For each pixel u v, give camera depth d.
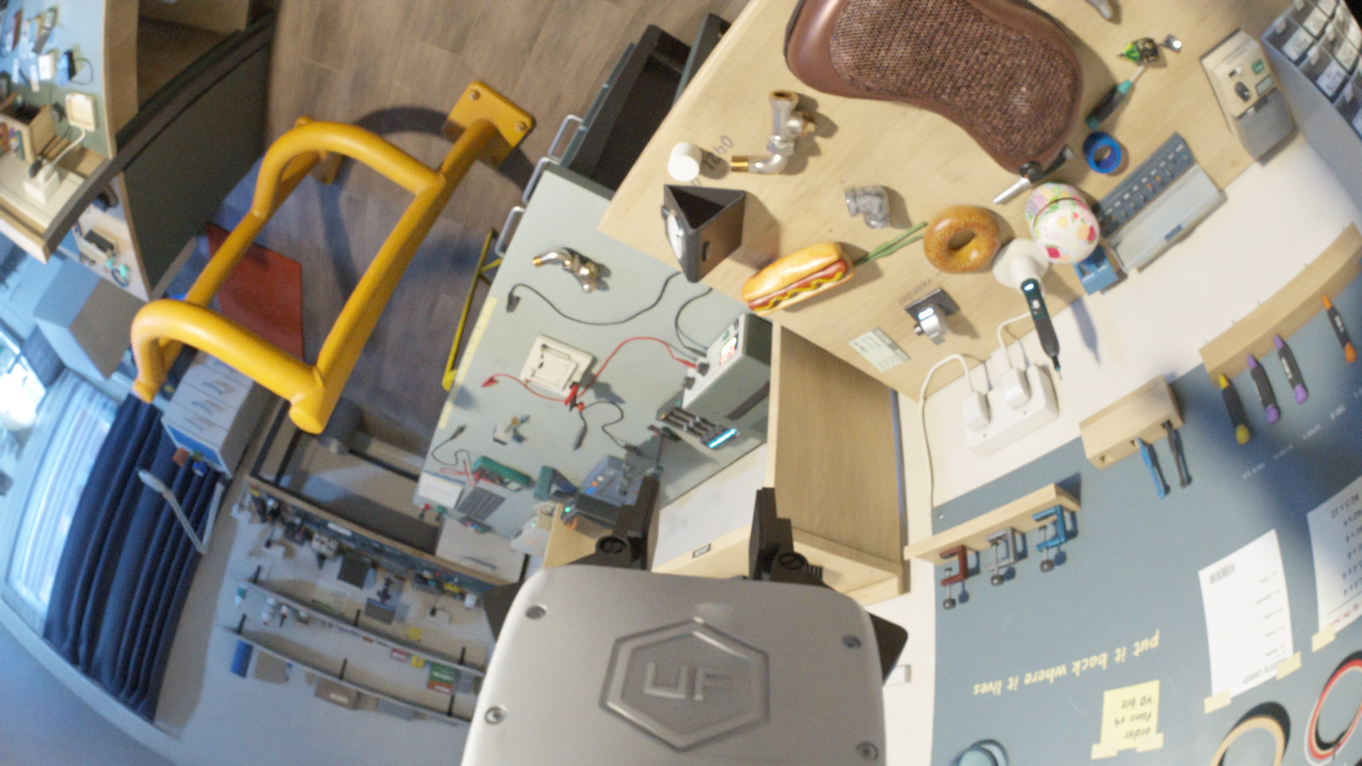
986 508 0.701
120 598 1.977
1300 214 0.314
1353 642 0.136
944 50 0.385
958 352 0.813
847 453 0.844
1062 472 0.606
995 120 0.424
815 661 0.130
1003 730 0.519
